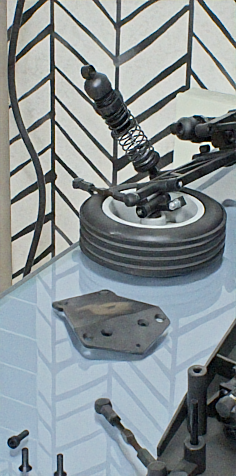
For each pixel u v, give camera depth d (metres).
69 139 1.240
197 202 0.664
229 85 1.117
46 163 1.269
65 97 1.223
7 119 1.268
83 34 1.182
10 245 1.335
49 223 1.298
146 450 0.460
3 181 1.290
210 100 1.095
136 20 1.144
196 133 0.713
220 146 0.724
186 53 1.128
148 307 0.583
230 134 0.726
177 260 0.626
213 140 0.725
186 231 0.626
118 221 0.637
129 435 0.476
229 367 0.519
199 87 1.135
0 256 1.321
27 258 1.277
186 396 0.493
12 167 1.296
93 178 1.243
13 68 1.193
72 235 1.287
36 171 1.224
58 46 1.204
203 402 0.476
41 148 1.265
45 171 1.273
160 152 1.186
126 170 1.216
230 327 0.538
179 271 0.628
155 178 0.677
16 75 1.246
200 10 1.103
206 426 0.485
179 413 0.487
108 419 0.495
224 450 0.475
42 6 1.196
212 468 0.466
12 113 1.268
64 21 1.188
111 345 0.556
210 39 1.109
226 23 1.094
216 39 1.106
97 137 1.220
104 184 1.238
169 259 0.625
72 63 1.202
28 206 1.305
